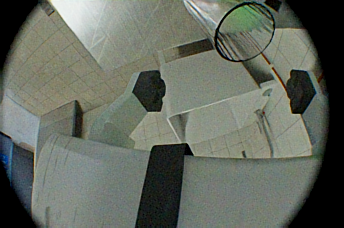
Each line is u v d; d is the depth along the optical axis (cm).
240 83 63.5
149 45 20.8
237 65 68.8
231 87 64.0
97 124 6.9
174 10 16.1
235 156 124.6
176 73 76.6
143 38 19.5
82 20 14.3
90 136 6.7
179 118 122.7
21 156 250.1
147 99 7.6
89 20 14.7
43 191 5.0
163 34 19.4
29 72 107.1
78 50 111.5
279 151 69.5
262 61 67.1
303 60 34.1
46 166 5.8
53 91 144.5
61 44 99.0
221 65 71.4
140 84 7.5
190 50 140.7
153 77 7.7
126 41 19.3
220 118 114.6
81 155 5.2
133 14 15.7
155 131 156.9
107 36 17.7
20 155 247.5
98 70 139.7
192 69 75.1
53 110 171.8
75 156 5.3
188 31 19.5
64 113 162.4
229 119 112.3
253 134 110.4
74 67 126.6
